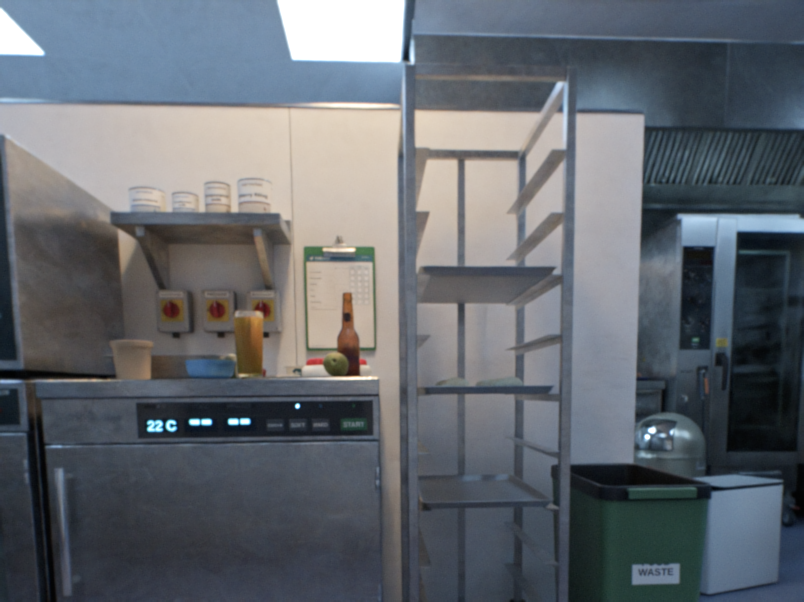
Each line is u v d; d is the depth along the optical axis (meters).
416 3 2.985
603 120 2.168
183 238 2.043
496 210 2.180
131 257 2.122
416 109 2.124
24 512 1.526
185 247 2.129
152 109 2.073
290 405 1.539
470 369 2.236
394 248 2.173
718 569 2.816
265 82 3.725
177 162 2.097
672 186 4.781
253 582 1.582
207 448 1.537
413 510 1.606
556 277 1.594
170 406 1.522
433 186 2.157
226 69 3.572
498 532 2.310
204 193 1.977
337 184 2.137
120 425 1.522
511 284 1.709
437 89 3.265
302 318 2.180
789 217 4.166
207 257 2.137
